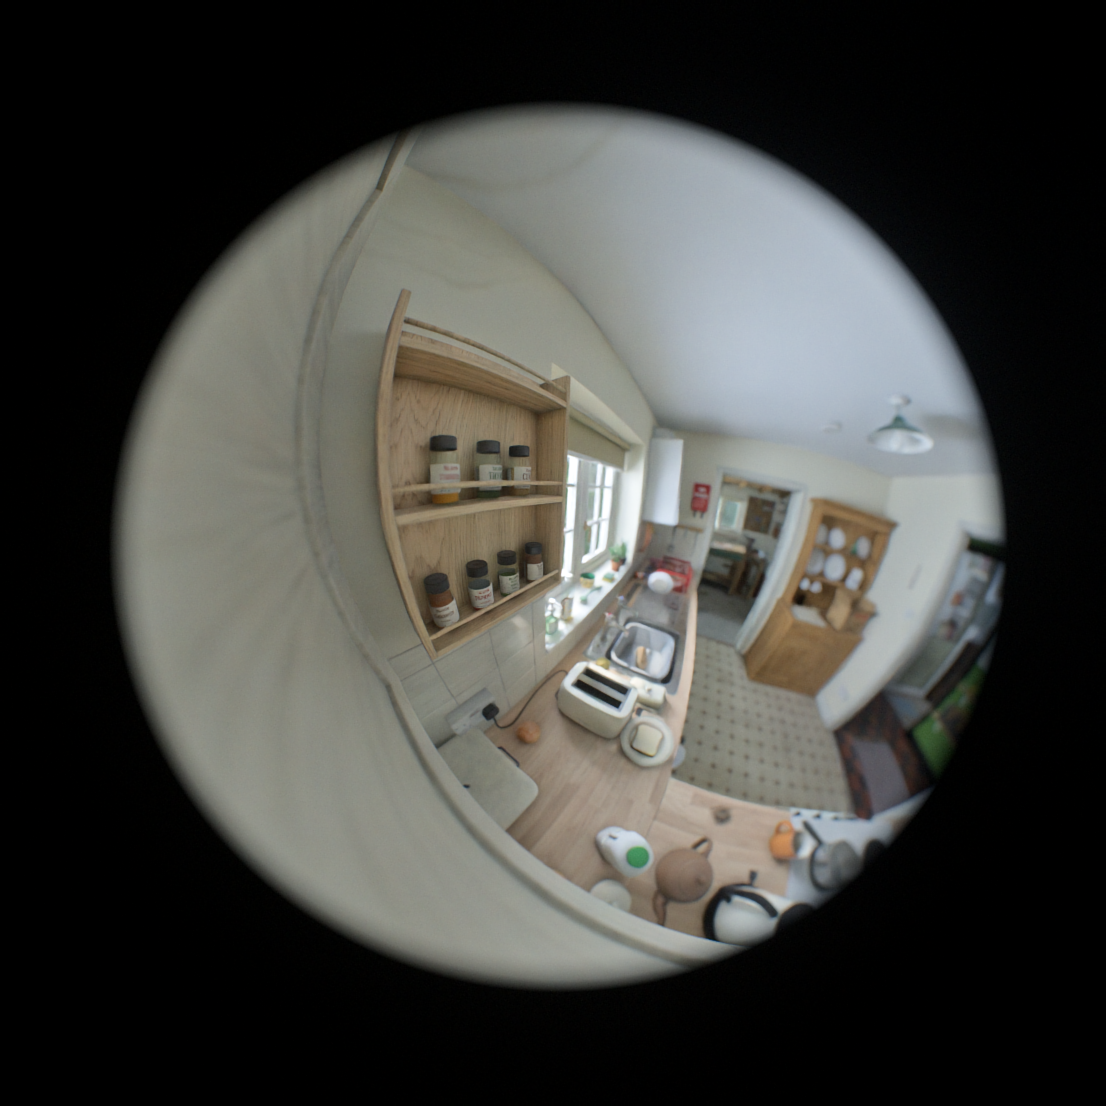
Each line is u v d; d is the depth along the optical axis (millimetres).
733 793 375
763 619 1365
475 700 393
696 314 284
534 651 611
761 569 2331
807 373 242
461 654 361
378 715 78
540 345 320
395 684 160
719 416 988
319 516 93
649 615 1157
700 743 806
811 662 756
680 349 487
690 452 1555
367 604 202
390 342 91
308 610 56
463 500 300
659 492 1370
